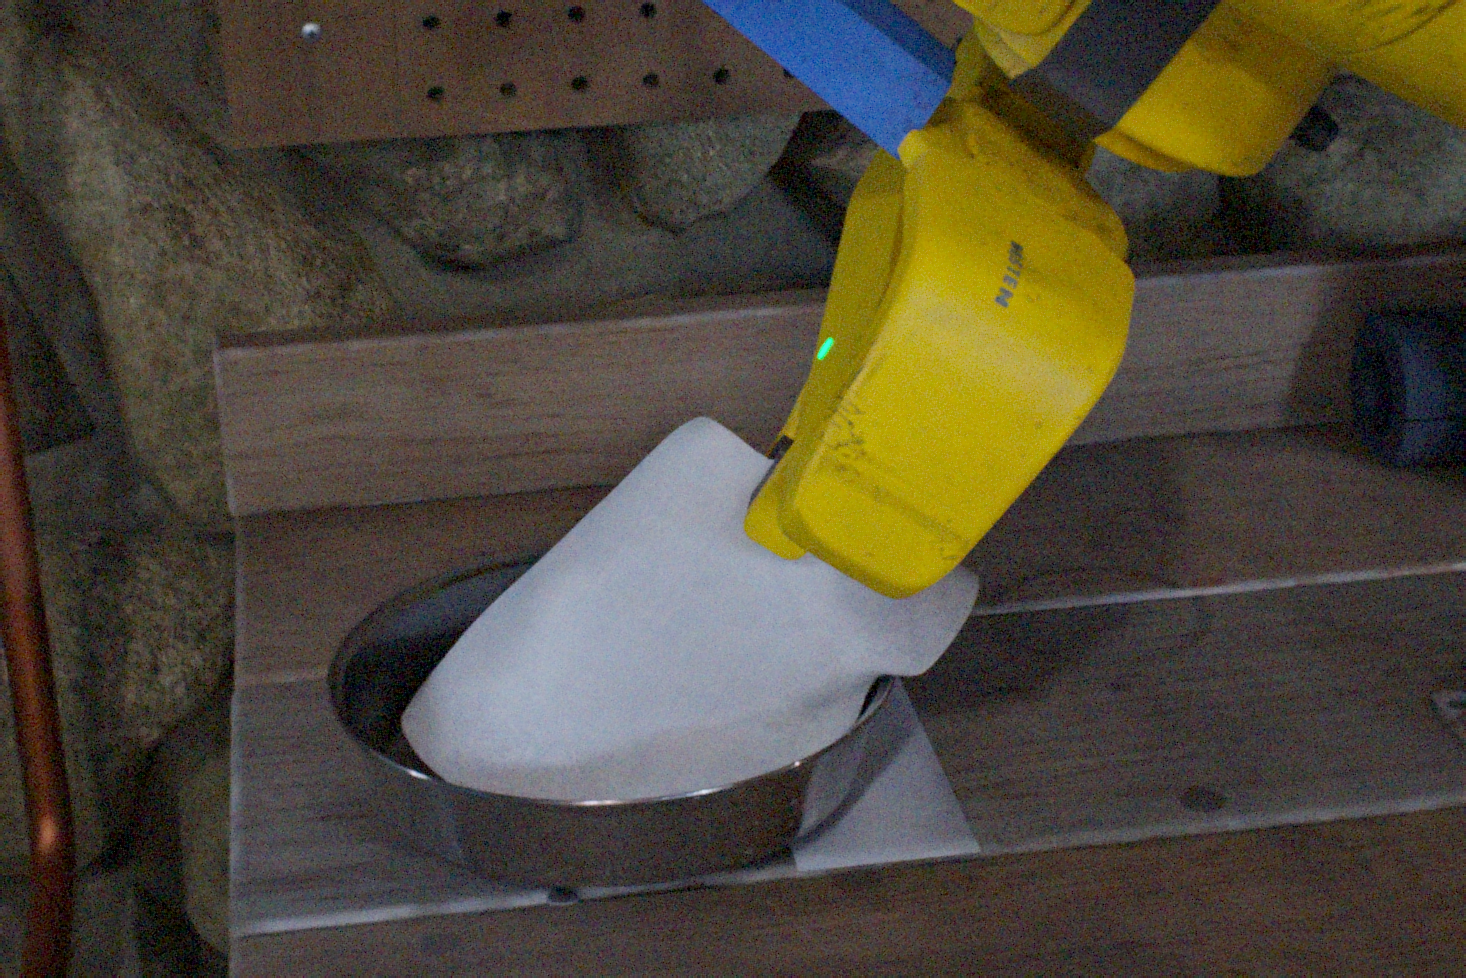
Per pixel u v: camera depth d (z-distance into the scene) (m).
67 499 1.119
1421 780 0.749
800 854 0.720
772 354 0.934
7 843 1.117
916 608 0.706
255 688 0.814
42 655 0.960
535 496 0.938
